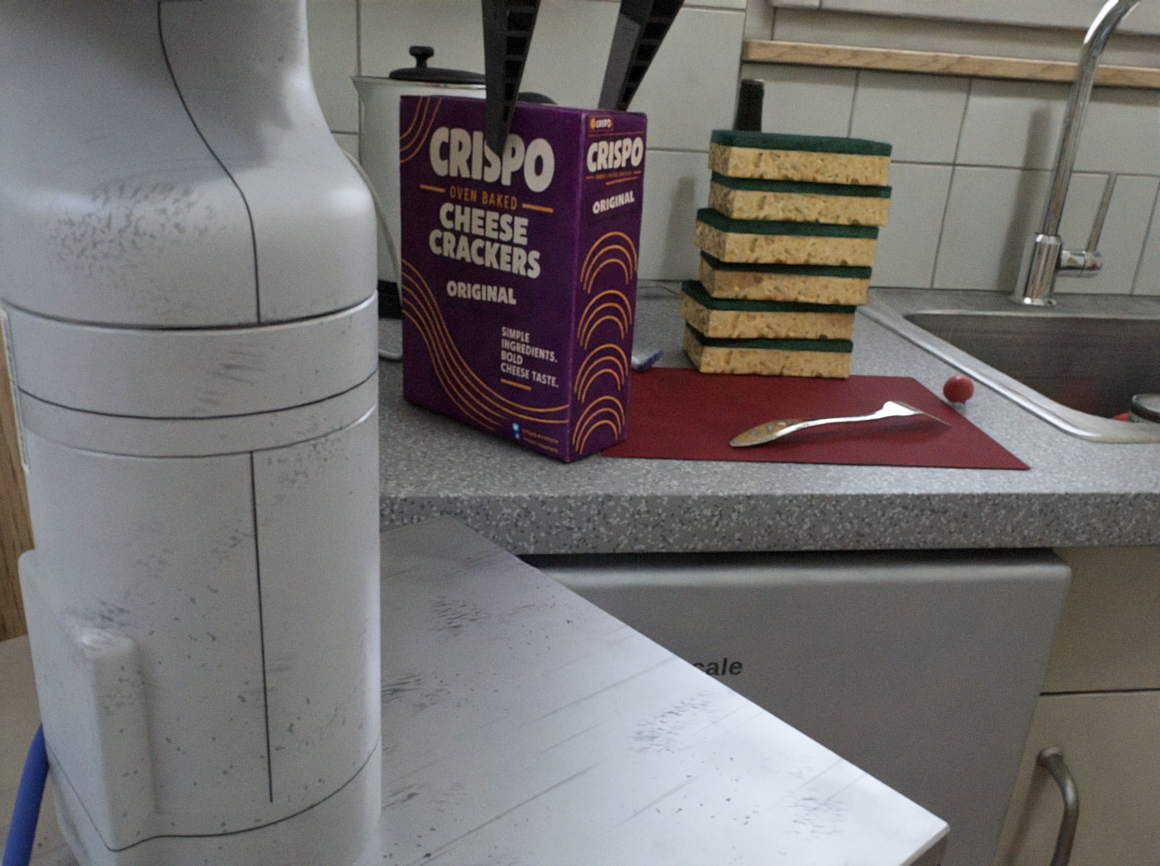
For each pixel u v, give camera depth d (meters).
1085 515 0.662
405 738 0.365
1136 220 1.266
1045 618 0.688
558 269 0.601
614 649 0.429
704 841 0.326
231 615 0.250
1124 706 0.783
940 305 1.164
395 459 0.633
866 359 0.929
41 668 0.285
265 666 0.259
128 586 0.243
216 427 0.232
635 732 0.376
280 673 0.263
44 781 0.301
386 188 0.938
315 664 0.270
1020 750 0.731
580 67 1.100
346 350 0.250
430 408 0.714
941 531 0.649
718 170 0.822
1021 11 1.182
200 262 0.217
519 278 0.622
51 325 0.223
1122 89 1.201
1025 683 0.707
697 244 0.864
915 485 0.647
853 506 0.632
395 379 0.785
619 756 0.363
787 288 0.825
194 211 0.216
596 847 0.320
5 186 0.220
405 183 0.671
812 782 0.356
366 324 0.259
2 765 0.338
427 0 1.053
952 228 1.233
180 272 0.217
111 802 0.258
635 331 0.972
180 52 0.254
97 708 0.248
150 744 0.260
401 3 1.050
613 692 0.399
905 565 0.664
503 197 0.615
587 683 0.404
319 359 0.242
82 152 0.223
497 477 0.616
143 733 0.258
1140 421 1.052
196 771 0.263
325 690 0.275
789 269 0.821
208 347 0.225
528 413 0.647
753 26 1.164
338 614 0.272
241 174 0.229
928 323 1.141
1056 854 0.773
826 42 1.183
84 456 0.233
